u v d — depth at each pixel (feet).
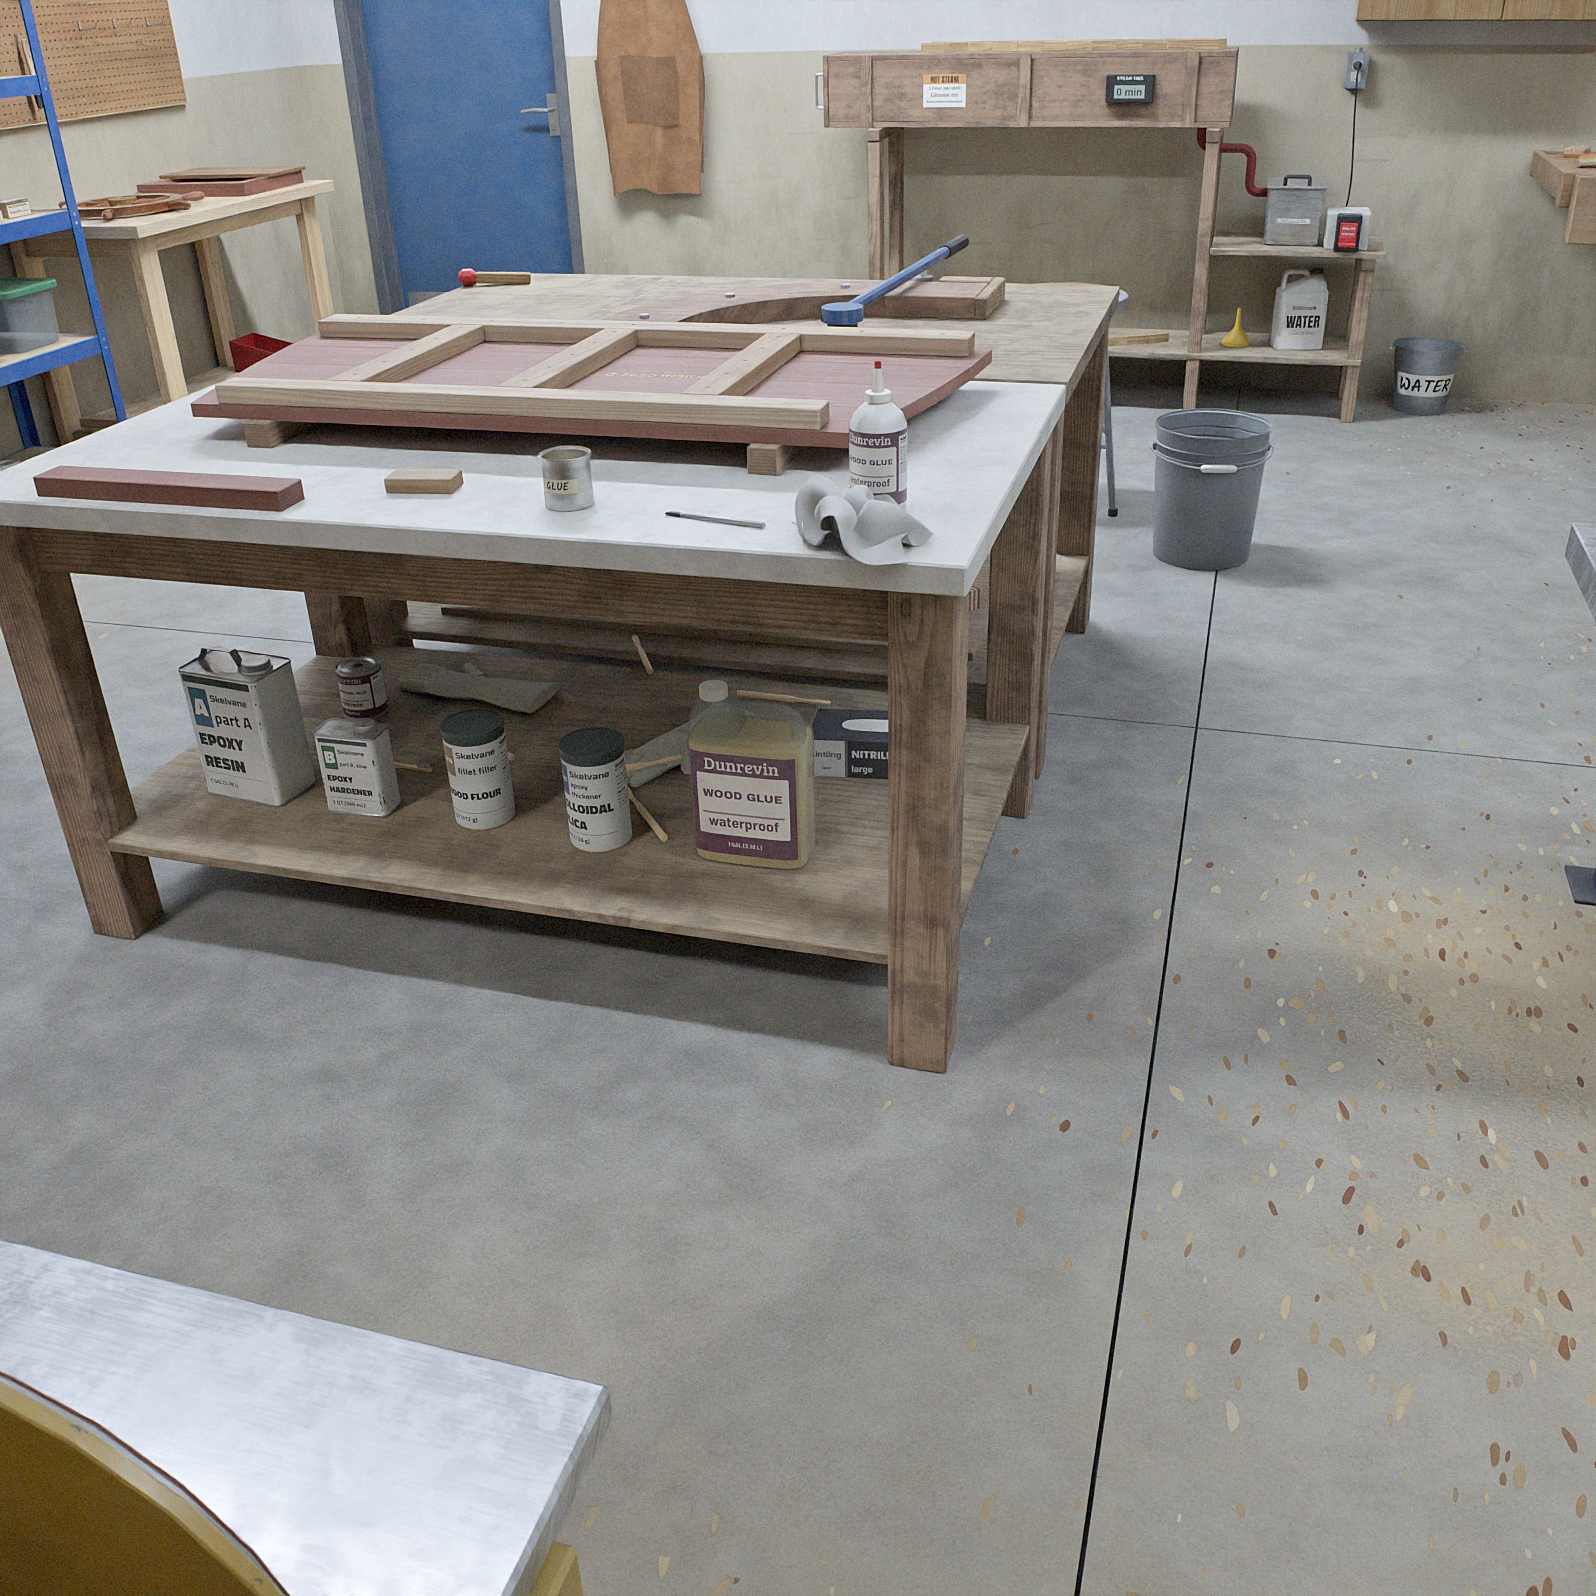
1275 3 16.616
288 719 8.315
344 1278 6.155
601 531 6.338
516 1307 5.998
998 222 18.606
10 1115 7.112
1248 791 9.562
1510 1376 5.540
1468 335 17.687
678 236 19.835
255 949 8.309
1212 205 16.463
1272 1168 6.563
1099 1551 4.982
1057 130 17.903
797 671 9.904
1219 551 12.968
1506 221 16.995
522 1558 2.116
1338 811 9.304
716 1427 5.469
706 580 6.376
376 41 20.049
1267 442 12.715
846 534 5.917
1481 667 11.131
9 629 7.547
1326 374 18.361
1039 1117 6.908
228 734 8.259
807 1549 5.025
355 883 7.718
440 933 8.399
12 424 16.033
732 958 8.105
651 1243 6.287
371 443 7.702
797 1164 6.683
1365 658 11.331
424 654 10.251
